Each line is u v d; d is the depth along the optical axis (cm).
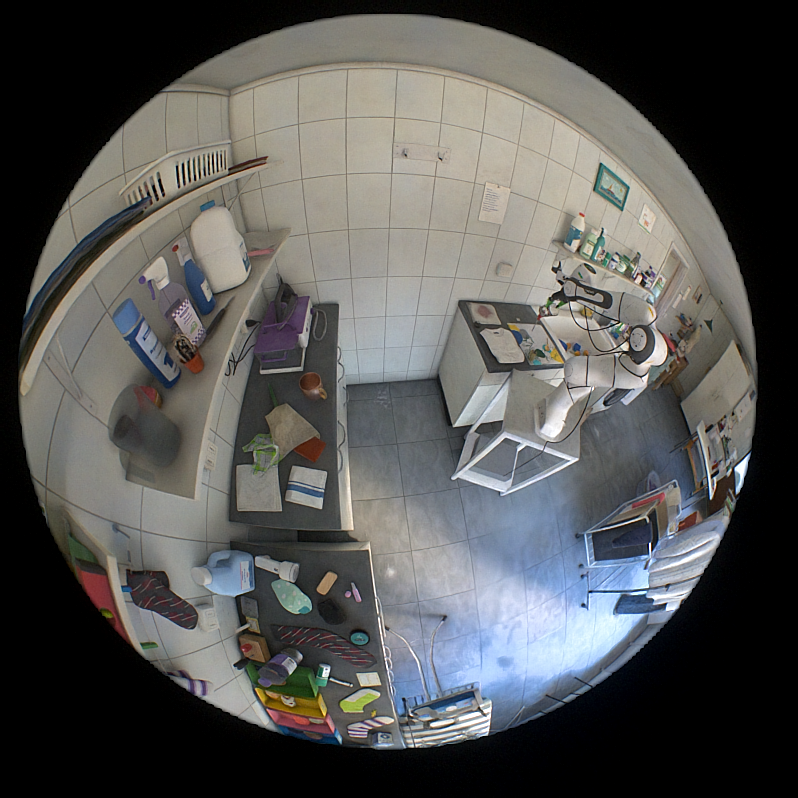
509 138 59.3
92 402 19.5
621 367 50.6
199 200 48.0
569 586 102.6
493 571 124.1
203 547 46.8
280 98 36.7
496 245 114.8
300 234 101.1
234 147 51.6
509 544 135.7
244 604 47.7
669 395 221.3
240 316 53.9
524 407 101.1
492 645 82.3
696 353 163.0
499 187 84.4
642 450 169.2
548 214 93.5
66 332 10.8
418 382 217.3
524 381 109.7
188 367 40.5
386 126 59.5
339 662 38.0
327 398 100.9
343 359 185.0
